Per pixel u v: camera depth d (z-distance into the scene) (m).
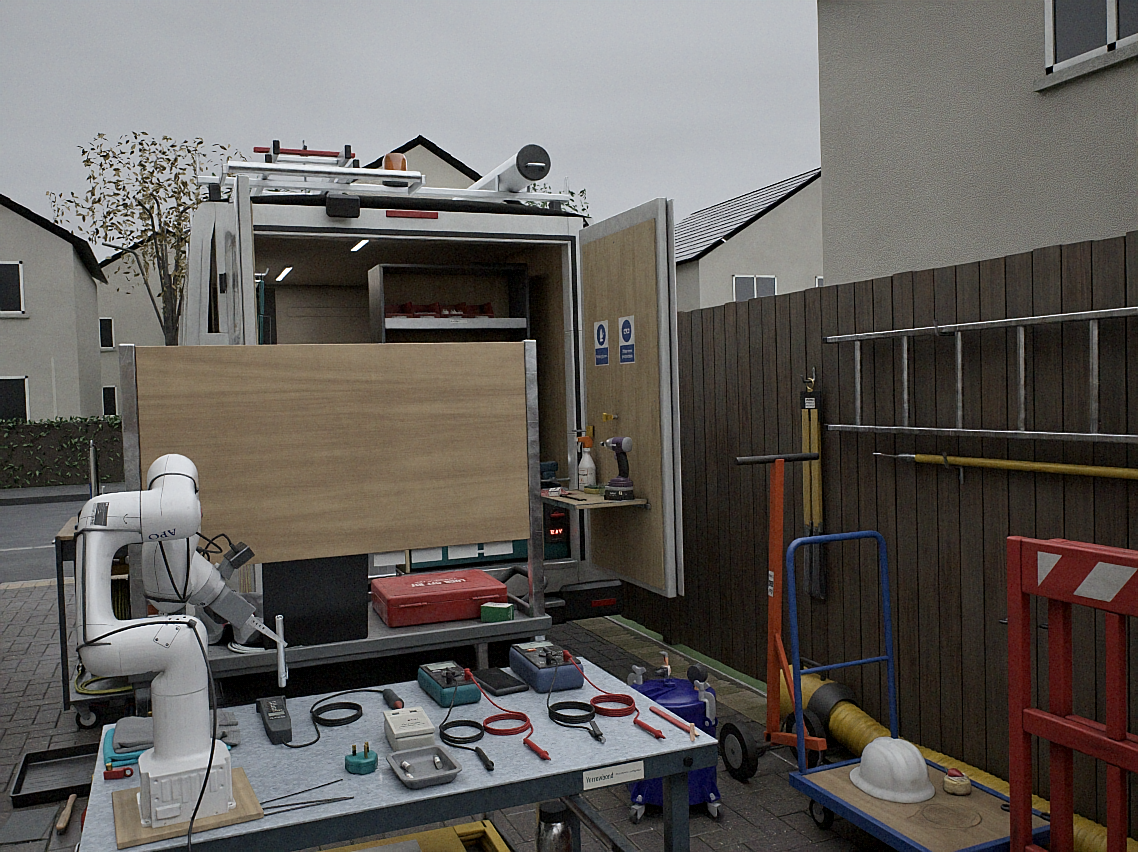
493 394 2.220
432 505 2.172
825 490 3.926
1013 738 2.509
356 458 2.105
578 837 2.161
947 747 3.357
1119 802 2.240
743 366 4.446
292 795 1.495
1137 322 2.631
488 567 4.601
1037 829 2.654
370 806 1.447
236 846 1.375
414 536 2.158
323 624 2.154
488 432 2.218
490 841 2.583
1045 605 2.953
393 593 2.340
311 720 1.841
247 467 2.019
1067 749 2.431
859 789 2.966
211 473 1.992
